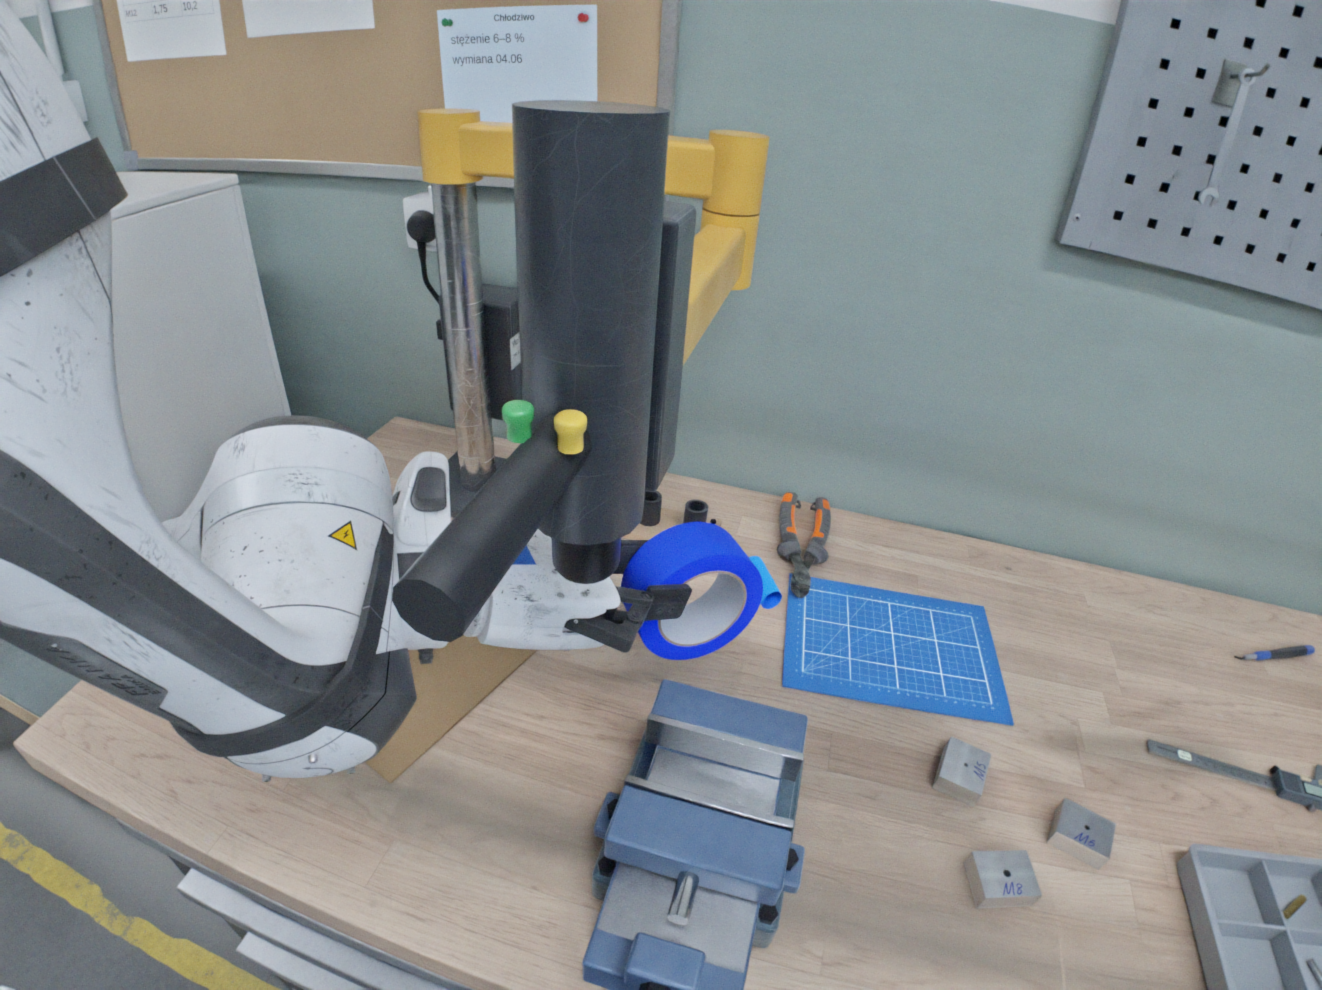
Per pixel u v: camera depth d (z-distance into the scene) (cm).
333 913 45.9
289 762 27.1
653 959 36.6
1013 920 47.8
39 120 13.7
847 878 50.8
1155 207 60.8
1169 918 47.1
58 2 82.5
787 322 82.0
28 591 15.9
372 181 86.7
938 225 70.9
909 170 68.7
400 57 75.3
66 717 56.4
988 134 64.4
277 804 52.5
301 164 86.3
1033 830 54.3
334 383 108.4
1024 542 88.7
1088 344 72.6
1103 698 66.9
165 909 117.3
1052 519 85.7
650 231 27.0
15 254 13.1
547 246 26.3
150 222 70.0
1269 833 52.8
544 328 28.4
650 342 30.4
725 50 67.2
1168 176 58.9
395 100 78.5
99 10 80.2
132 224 67.8
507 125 62.6
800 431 89.6
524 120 24.2
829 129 68.8
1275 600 81.3
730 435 93.0
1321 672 70.1
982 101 62.9
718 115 71.2
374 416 109.8
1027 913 48.2
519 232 27.1
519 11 69.2
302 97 81.2
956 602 78.1
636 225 26.2
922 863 51.9
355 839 50.9
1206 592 82.2
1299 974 40.1
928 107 64.7
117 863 123.1
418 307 95.8
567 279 26.8
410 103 78.3
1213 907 47.1
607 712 63.2
